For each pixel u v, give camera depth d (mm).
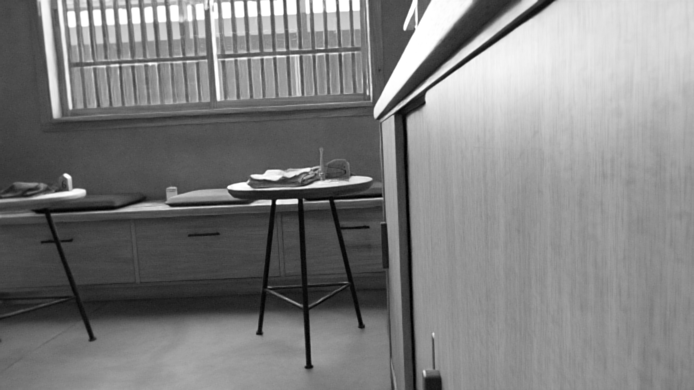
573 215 162
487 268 279
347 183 1618
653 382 121
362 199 2329
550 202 182
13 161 2798
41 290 2464
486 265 281
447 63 347
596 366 151
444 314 439
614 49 132
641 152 122
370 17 2673
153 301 2406
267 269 1870
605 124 139
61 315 2266
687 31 103
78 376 1635
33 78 2750
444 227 417
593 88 145
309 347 1613
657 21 113
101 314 2252
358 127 2738
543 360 197
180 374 1612
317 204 2322
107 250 2396
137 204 2611
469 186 314
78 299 1909
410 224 940
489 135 261
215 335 1931
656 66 114
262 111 2718
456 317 381
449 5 254
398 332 1090
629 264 130
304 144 2754
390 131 1036
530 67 195
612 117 135
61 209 2383
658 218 116
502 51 231
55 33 2802
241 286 2440
